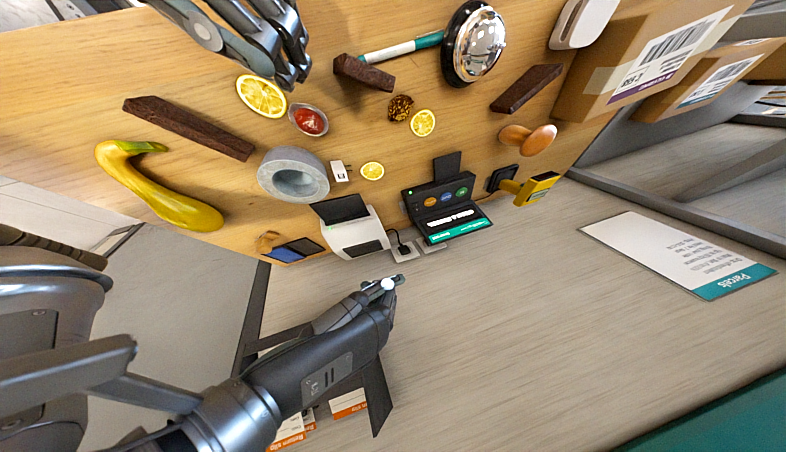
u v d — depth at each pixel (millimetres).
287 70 151
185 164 271
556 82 350
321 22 199
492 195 647
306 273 580
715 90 472
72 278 139
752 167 378
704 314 343
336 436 311
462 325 399
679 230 471
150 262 769
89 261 193
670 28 258
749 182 541
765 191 510
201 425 86
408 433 299
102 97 195
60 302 123
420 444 289
